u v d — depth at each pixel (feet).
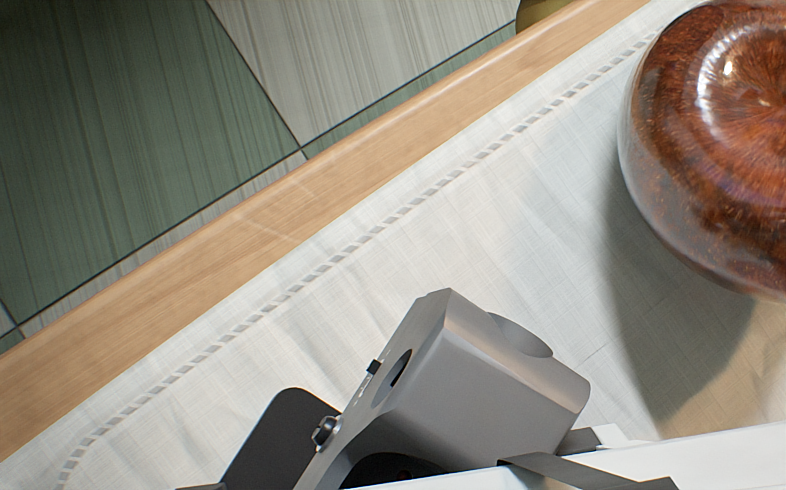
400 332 0.876
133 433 1.030
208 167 3.942
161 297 1.047
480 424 0.775
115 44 3.871
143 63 3.895
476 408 0.774
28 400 1.008
